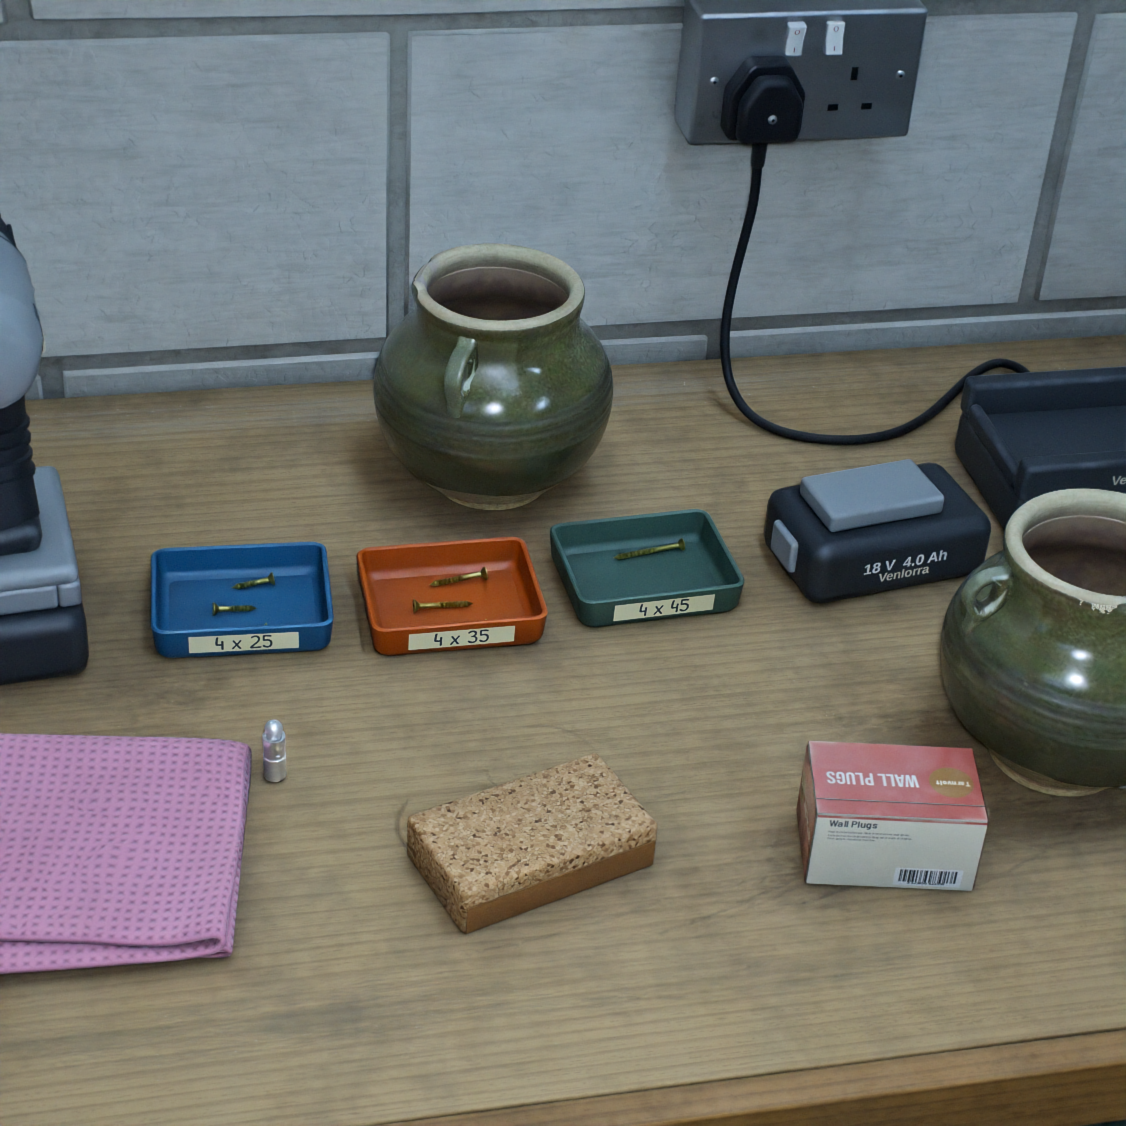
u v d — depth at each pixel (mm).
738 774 1148
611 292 1454
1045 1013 1024
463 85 1343
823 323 1509
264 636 1194
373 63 1322
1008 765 1138
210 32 1293
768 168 1422
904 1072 990
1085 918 1076
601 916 1058
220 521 1306
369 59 1320
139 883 1041
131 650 1202
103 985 1004
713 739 1170
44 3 1258
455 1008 1005
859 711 1196
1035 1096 1005
